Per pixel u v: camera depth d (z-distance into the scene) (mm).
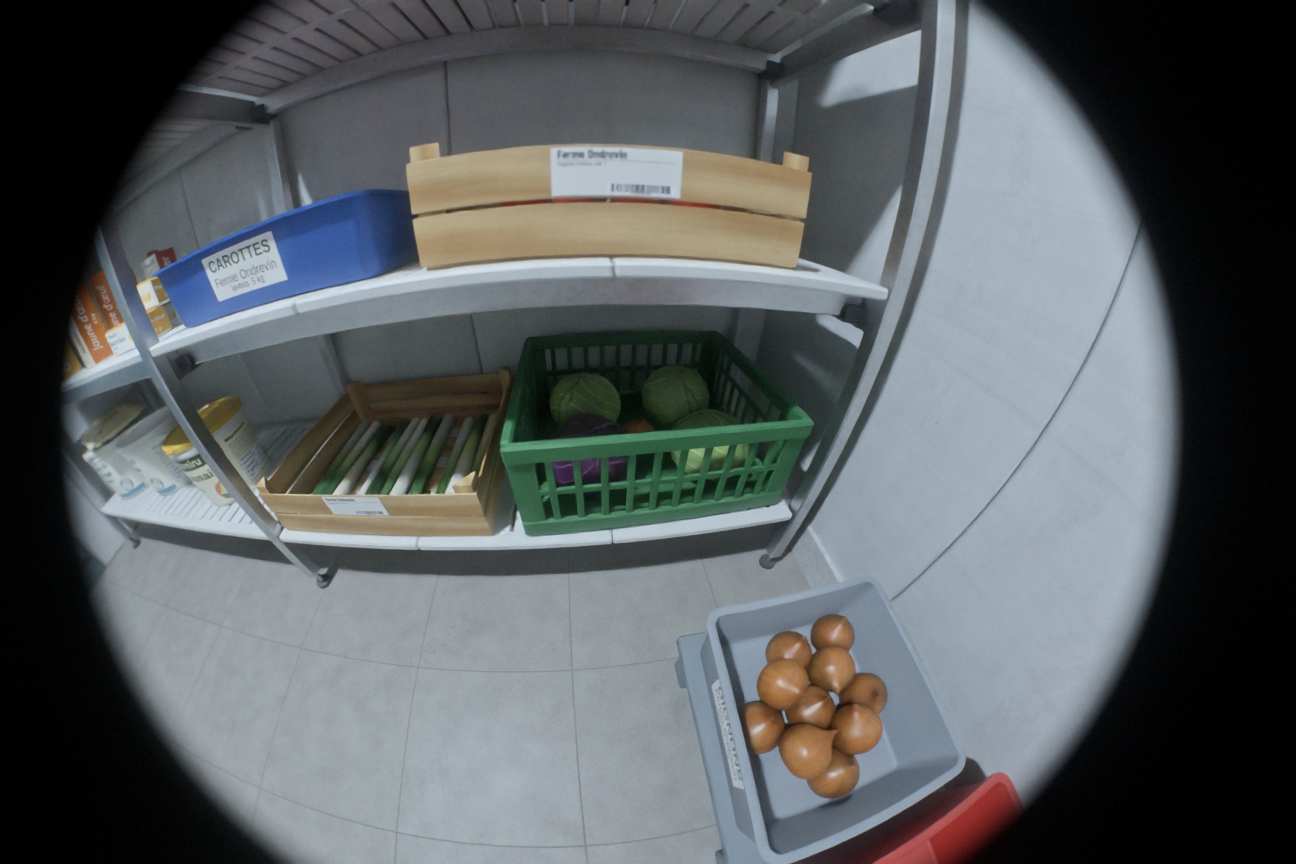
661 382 701
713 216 283
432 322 703
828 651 370
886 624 359
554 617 591
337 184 472
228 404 503
